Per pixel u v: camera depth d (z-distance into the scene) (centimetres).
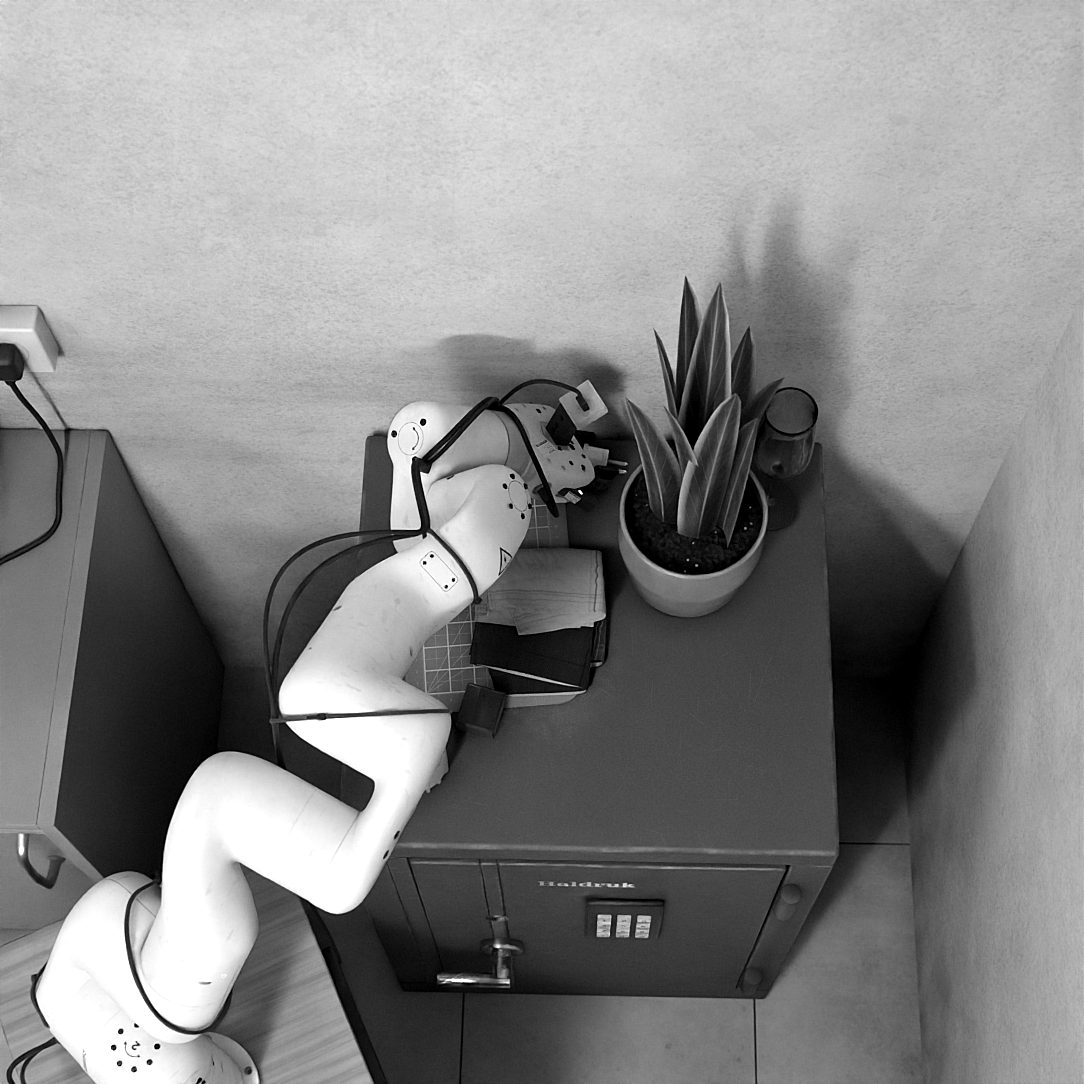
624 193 161.8
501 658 189.6
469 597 164.5
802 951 256.2
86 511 201.1
